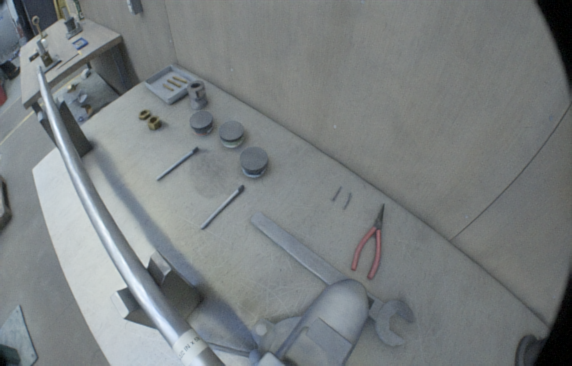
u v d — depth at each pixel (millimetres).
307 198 622
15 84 2991
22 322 1036
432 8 307
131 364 393
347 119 589
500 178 370
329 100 593
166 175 659
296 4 482
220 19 668
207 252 540
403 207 621
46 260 1344
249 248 548
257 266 525
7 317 1031
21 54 1472
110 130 768
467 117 369
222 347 385
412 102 441
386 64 434
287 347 337
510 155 332
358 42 446
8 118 2376
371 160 611
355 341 340
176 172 665
